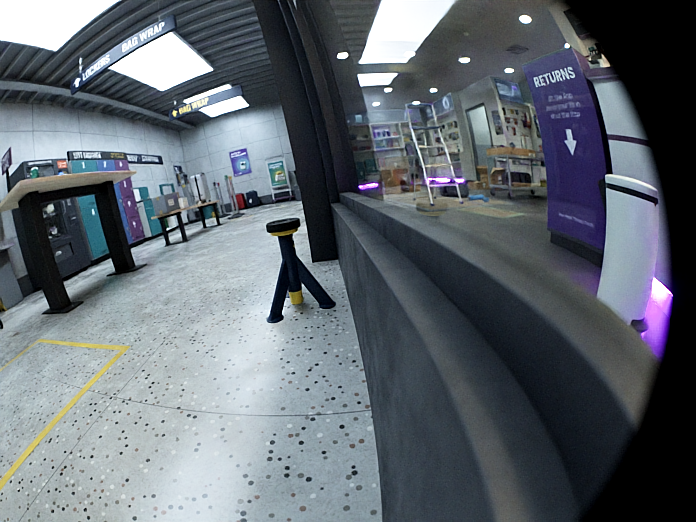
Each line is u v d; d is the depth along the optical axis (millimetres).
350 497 258
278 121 7046
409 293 210
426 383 135
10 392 564
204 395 549
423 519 90
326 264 1266
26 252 2552
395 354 224
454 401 95
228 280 1346
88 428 448
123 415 498
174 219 6306
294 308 890
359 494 259
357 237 443
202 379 608
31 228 1276
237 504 280
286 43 938
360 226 529
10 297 2214
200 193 4114
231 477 332
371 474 285
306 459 346
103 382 635
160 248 3338
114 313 1210
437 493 85
